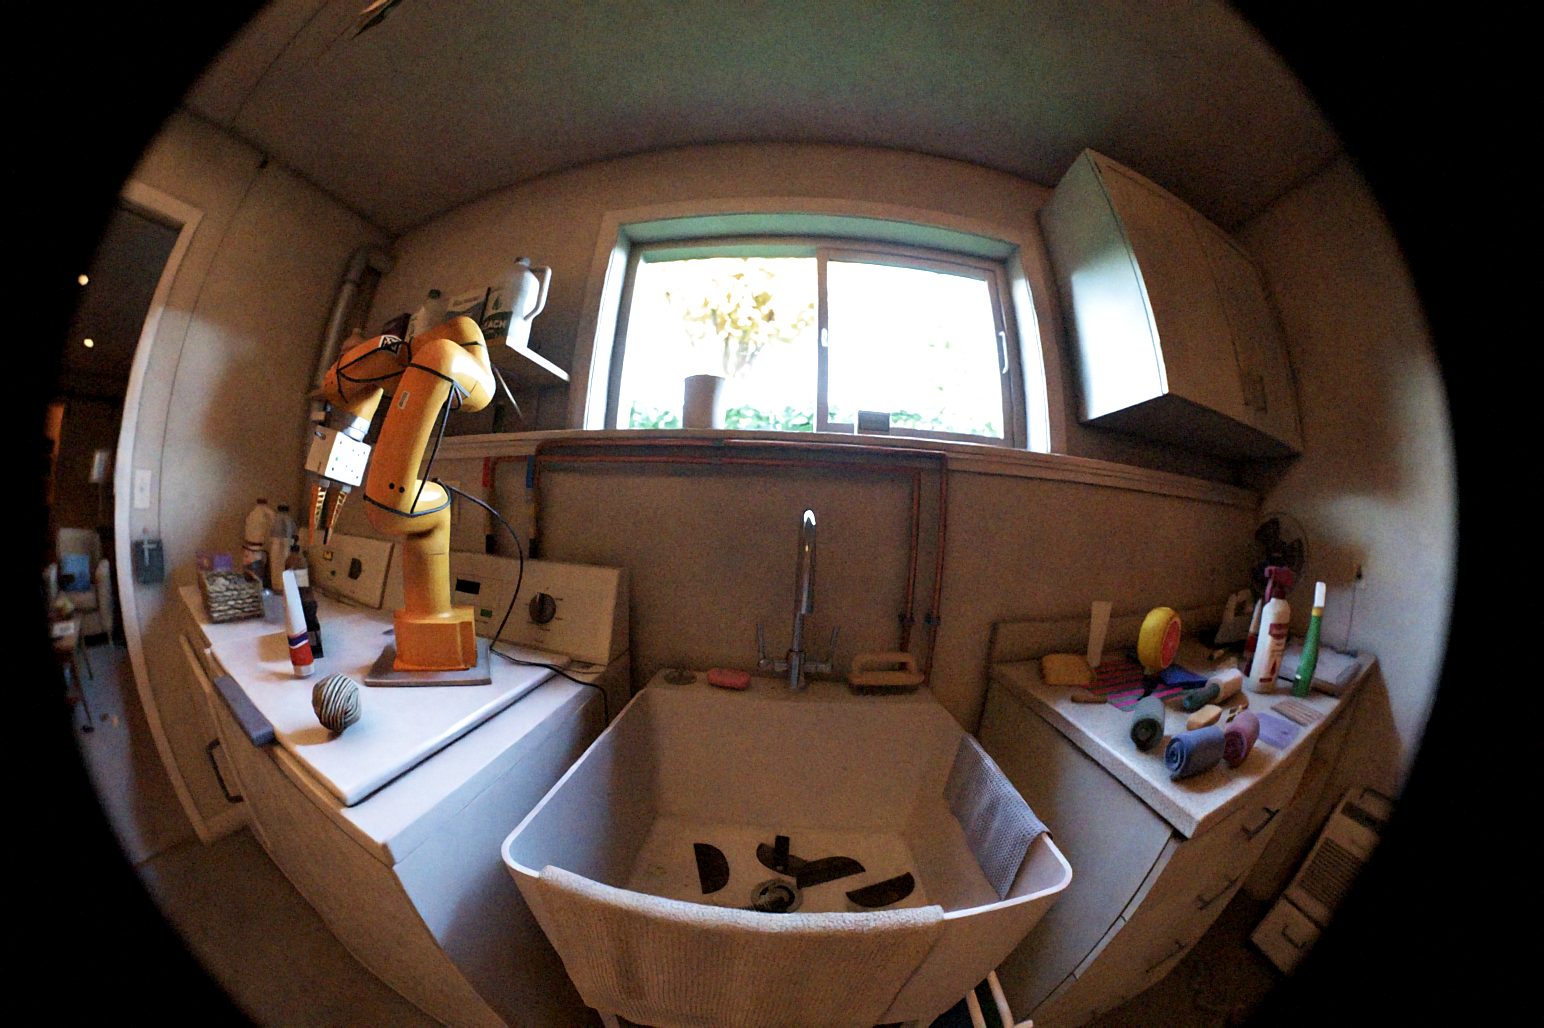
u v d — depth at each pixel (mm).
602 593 729
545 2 321
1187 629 703
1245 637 523
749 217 967
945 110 690
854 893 496
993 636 790
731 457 824
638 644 879
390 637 562
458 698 425
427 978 181
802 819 694
